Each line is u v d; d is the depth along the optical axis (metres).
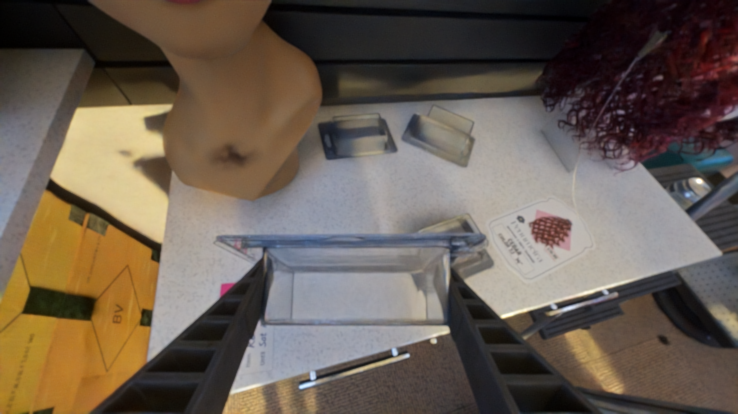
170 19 0.125
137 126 0.464
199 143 0.273
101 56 0.340
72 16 0.299
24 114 0.267
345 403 0.951
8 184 0.229
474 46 0.456
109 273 0.622
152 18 0.125
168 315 0.291
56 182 0.534
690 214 0.530
